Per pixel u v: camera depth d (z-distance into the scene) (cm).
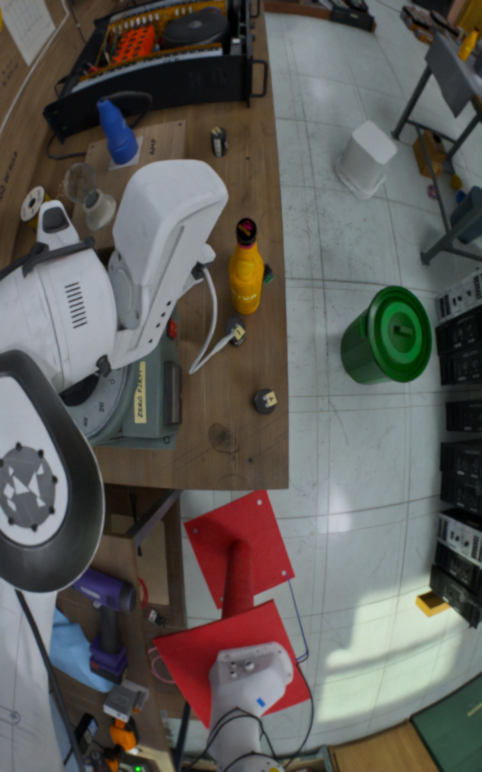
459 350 123.3
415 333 98.2
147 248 17.9
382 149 118.0
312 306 140.4
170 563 100.4
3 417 9.9
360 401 136.8
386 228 144.7
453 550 113.2
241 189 56.3
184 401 52.7
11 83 35.2
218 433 52.3
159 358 39.9
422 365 97.6
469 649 121.5
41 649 9.1
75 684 48.0
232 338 48.3
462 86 69.5
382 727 117.1
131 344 28.4
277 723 119.9
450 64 70.9
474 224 123.9
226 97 56.8
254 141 57.5
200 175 18.7
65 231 17.4
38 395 11.7
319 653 125.2
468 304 111.3
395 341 97.8
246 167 56.8
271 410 47.4
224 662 54.0
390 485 133.4
